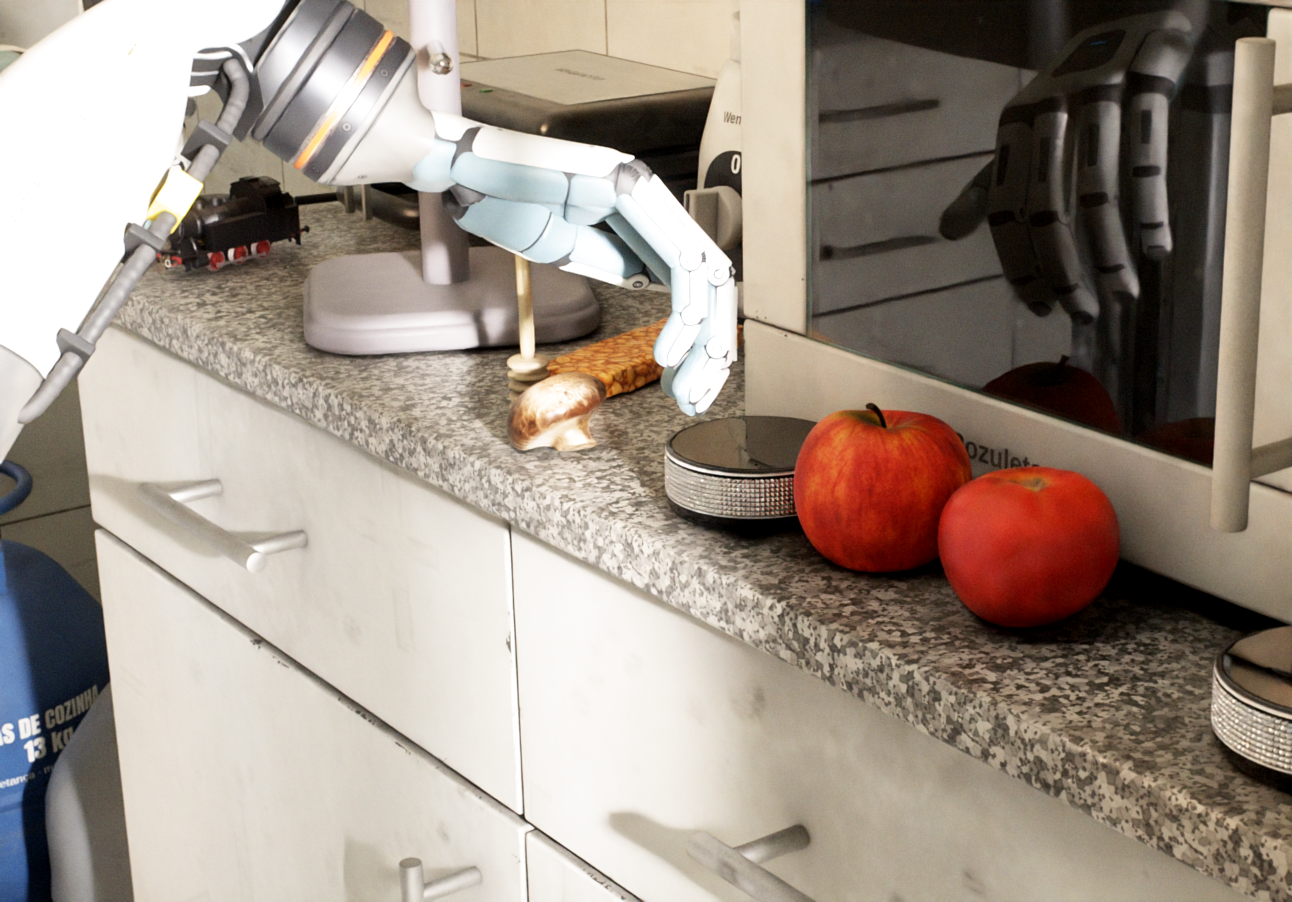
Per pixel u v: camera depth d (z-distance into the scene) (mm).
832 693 872
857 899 886
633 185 811
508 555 1065
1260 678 706
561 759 1060
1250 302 713
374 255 1316
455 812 1163
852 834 880
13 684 2122
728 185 1207
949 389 902
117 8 760
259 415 1267
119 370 1433
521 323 1077
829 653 830
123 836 1844
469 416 1084
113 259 757
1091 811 730
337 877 1307
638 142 1365
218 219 1373
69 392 2618
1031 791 787
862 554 862
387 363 1176
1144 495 824
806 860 910
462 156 803
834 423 866
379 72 799
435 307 1198
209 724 1427
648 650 977
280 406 1188
